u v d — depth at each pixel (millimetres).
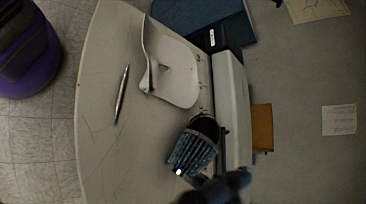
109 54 159
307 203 555
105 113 148
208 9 768
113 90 161
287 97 790
